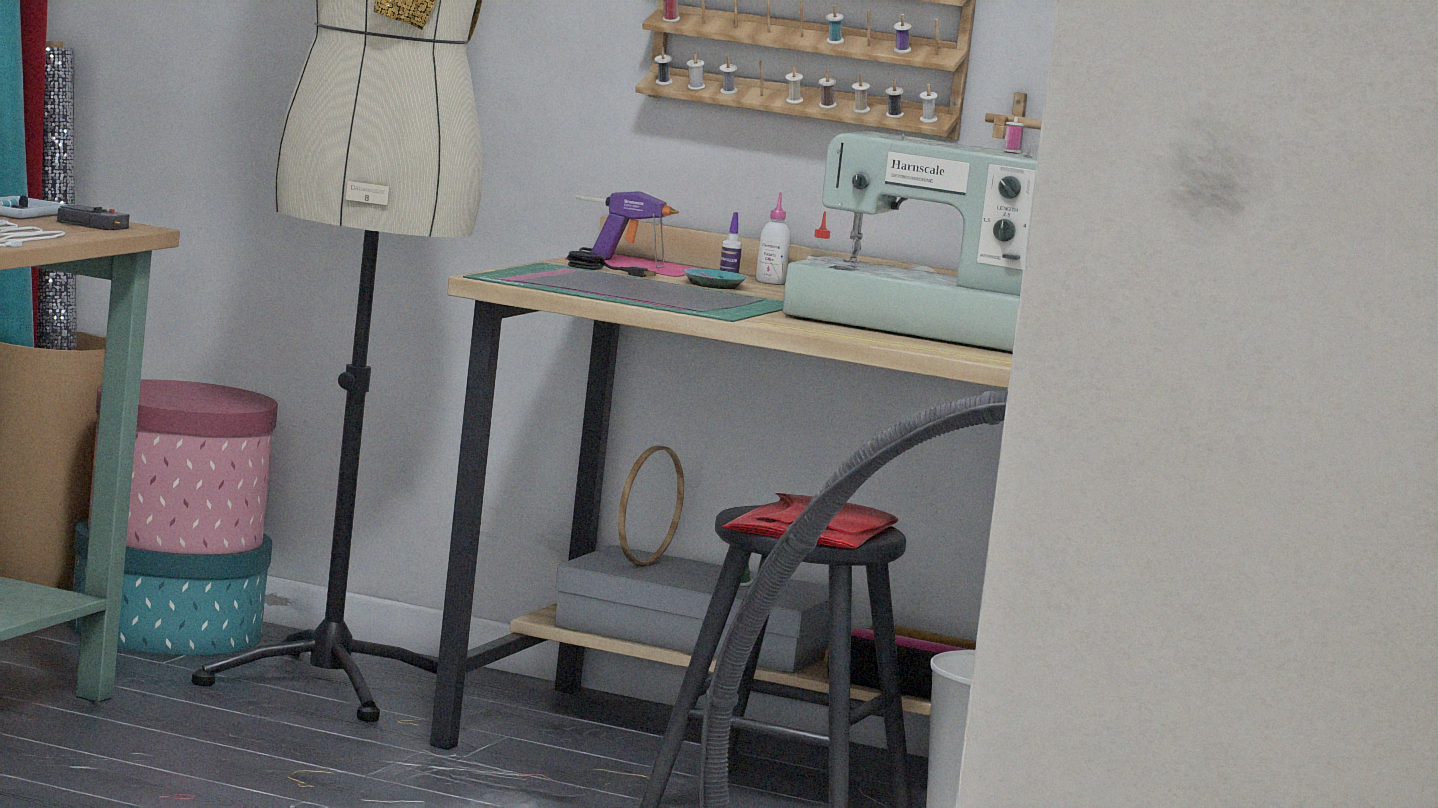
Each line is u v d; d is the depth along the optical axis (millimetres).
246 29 6392
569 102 6182
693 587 5918
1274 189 2139
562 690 6218
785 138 6047
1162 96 2158
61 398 6336
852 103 5963
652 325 5517
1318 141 2126
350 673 5959
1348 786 2160
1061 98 2180
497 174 6245
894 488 6041
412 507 6370
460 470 5705
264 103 6394
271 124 6393
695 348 6145
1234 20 2137
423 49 5833
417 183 5833
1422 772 2143
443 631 5745
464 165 5866
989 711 2237
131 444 5775
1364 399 2132
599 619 5964
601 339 6124
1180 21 2149
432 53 5838
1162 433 2179
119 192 6519
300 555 6461
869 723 6092
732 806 5622
